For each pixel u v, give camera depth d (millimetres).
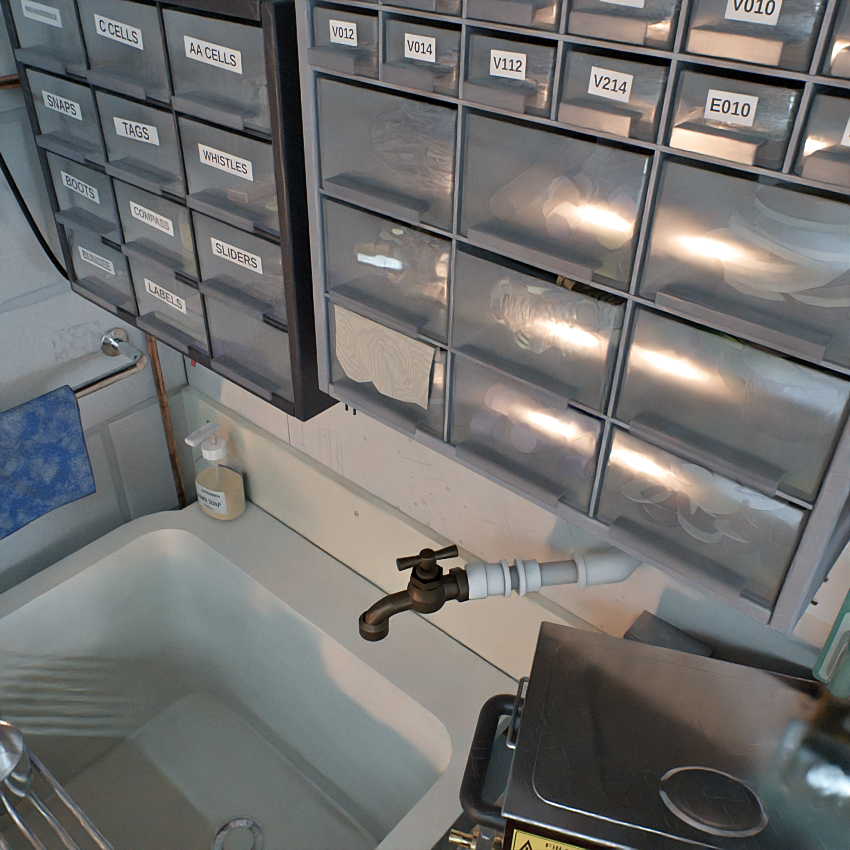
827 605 616
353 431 964
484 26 417
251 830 1114
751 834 532
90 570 1064
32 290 952
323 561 1078
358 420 947
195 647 1240
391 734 968
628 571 723
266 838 1106
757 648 704
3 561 1065
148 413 1152
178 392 1181
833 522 407
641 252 414
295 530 1130
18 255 923
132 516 1205
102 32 641
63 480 978
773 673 636
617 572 718
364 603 1020
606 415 474
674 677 630
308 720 1103
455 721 884
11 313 942
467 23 422
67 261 857
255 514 1151
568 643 655
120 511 1184
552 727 594
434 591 690
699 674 633
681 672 634
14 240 913
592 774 565
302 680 1068
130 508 1196
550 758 574
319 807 1144
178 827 1117
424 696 909
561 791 554
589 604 821
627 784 559
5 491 922
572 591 830
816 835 533
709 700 614
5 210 892
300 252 608
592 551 786
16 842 1095
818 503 407
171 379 1160
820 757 578
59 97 727
